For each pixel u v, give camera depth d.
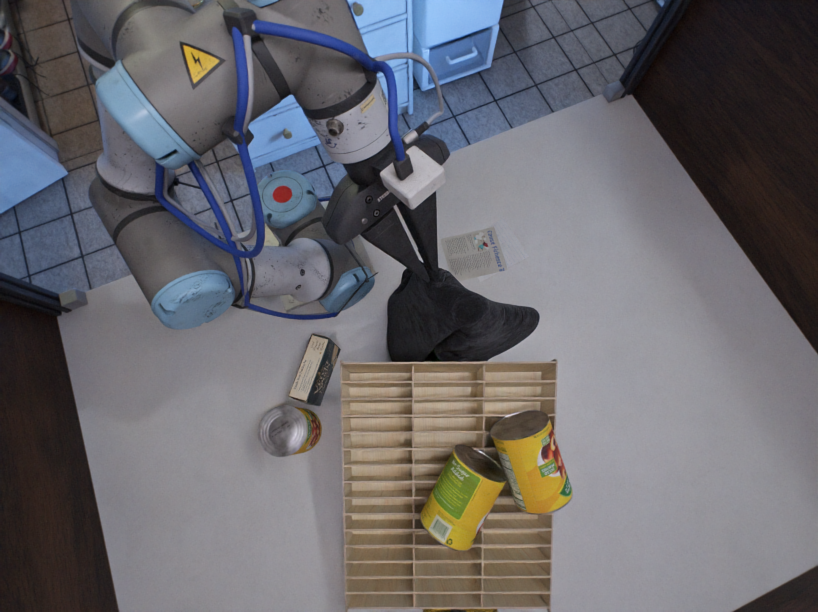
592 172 0.876
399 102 1.760
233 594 0.669
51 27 1.991
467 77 1.908
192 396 0.753
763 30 0.649
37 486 0.616
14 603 0.525
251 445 0.730
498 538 0.625
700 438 0.731
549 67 1.922
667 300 0.799
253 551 0.685
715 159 0.804
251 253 0.364
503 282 0.810
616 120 0.911
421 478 0.609
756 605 0.652
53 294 0.766
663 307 0.795
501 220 0.846
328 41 0.241
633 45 1.953
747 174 0.758
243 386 0.758
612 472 0.716
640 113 0.915
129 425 0.740
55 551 0.603
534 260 0.823
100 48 0.298
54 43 1.965
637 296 0.802
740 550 0.684
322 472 0.717
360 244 0.820
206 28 0.243
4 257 1.674
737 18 0.675
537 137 0.900
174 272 0.392
